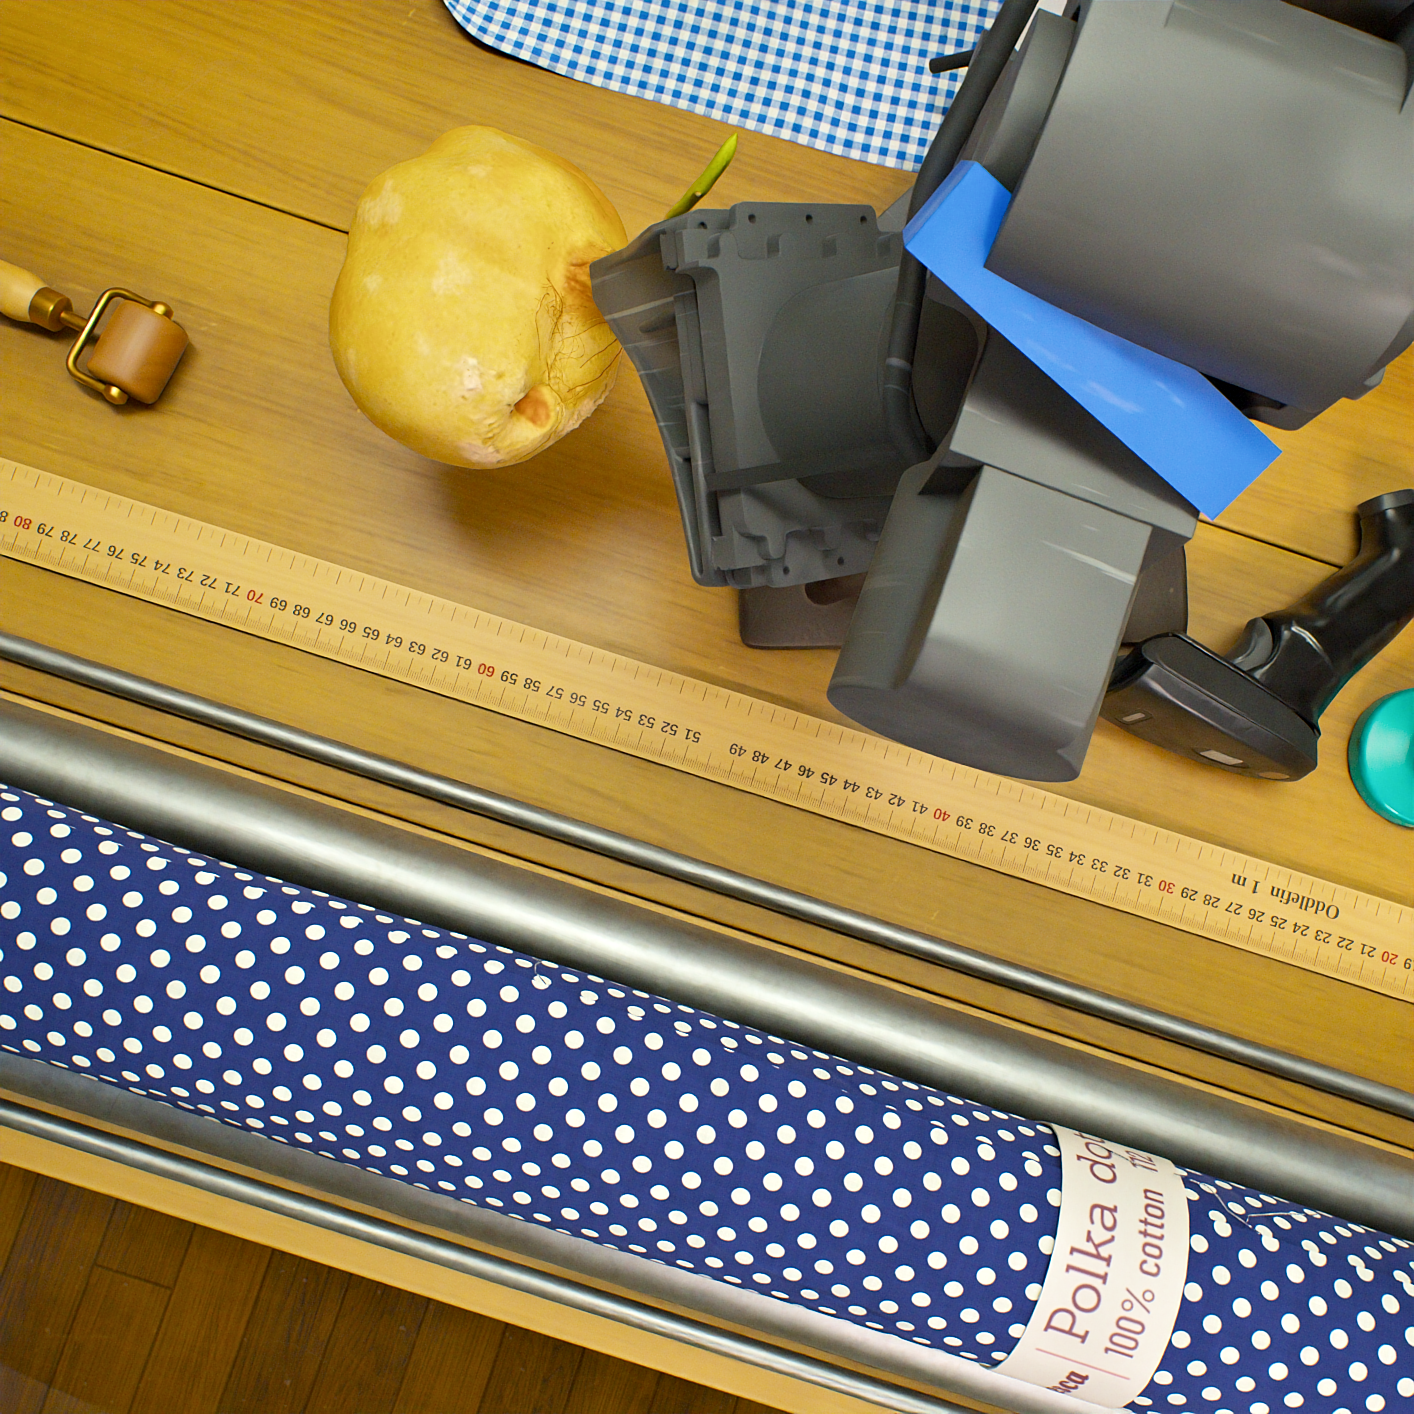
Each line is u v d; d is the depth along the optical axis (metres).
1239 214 0.222
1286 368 0.240
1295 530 0.614
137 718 0.585
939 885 0.595
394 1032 0.460
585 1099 0.462
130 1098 0.518
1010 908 0.596
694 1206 0.463
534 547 0.598
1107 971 0.596
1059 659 0.266
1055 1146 0.494
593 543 0.599
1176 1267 0.466
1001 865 0.592
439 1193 0.487
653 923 0.540
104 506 0.585
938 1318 0.468
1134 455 0.272
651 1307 0.567
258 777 0.585
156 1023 0.458
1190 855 0.595
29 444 0.591
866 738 0.593
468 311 0.444
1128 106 0.219
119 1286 1.407
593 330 0.476
